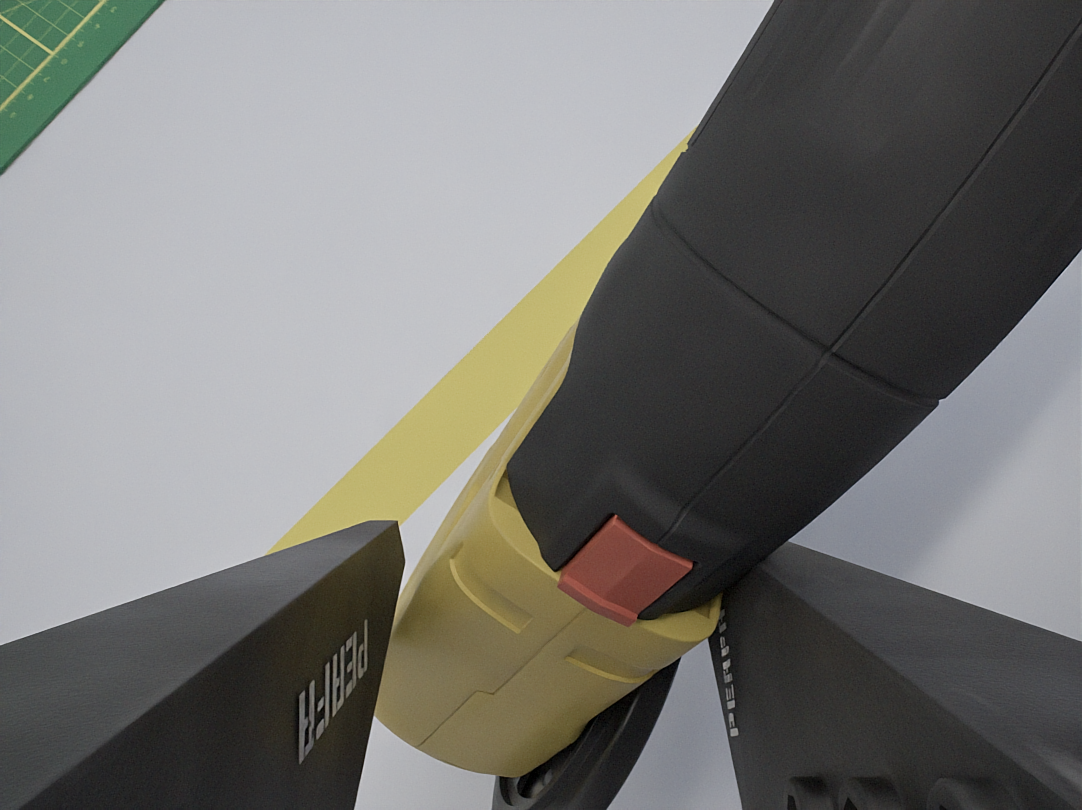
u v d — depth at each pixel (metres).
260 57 0.291
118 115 0.289
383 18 0.291
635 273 0.077
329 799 0.084
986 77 0.056
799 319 0.064
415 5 0.292
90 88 0.293
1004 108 0.056
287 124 0.283
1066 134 0.057
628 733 0.115
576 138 0.273
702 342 0.069
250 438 0.255
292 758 0.072
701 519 0.077
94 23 0.297
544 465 0.088
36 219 0.281
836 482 0.075
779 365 0.066
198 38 0.295
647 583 0.084
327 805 0.084
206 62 0.292
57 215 0.281
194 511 0.250
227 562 0.245
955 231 0.059
